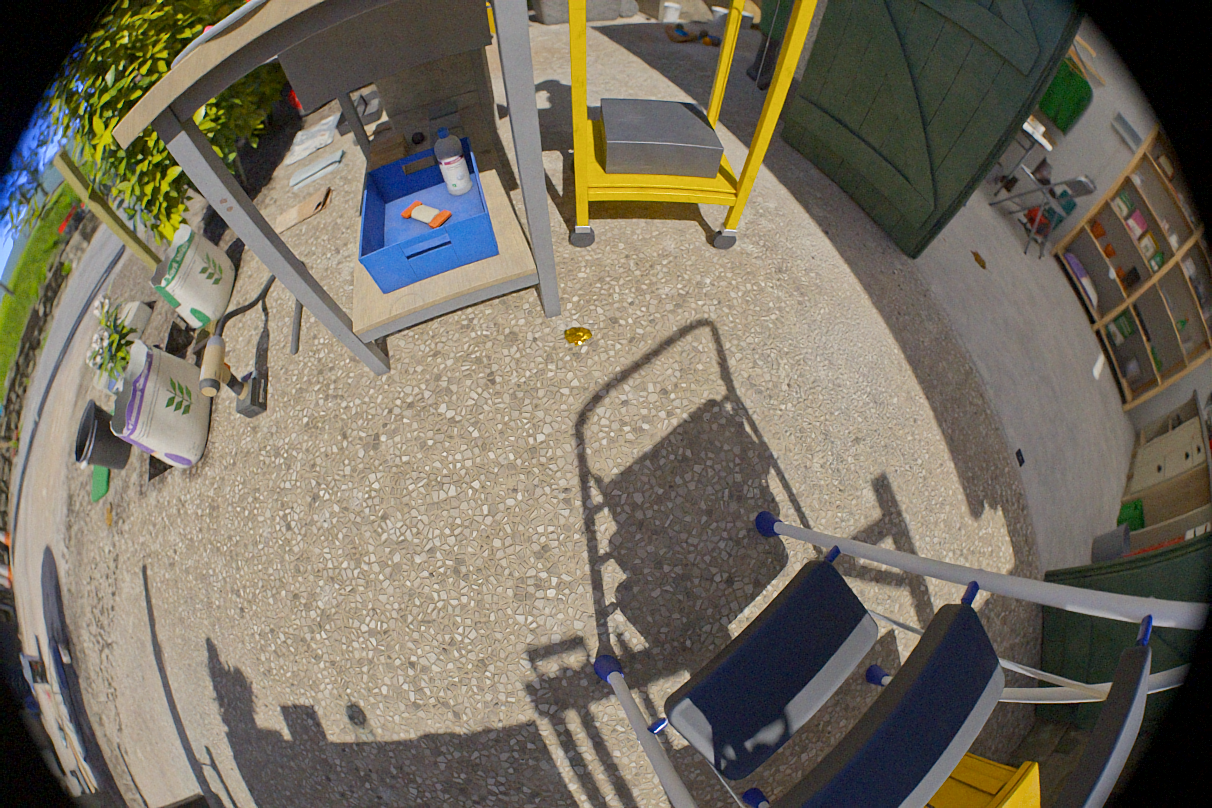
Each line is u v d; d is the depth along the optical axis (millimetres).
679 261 1020
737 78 1562
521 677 682
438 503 800
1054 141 833
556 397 882
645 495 809
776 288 998
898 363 928
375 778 568
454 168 752
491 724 643
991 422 869
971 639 254
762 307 973
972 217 1284
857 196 1139
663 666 691
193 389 789
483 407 873
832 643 482
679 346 927
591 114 1319
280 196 1234
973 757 338
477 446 843
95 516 701
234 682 606
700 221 1081
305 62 409
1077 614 438
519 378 897
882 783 209
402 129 1012
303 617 697
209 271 883
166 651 589
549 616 726
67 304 1419
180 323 1071
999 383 921
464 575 751
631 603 736
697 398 882
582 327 918
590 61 1580
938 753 209
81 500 707
